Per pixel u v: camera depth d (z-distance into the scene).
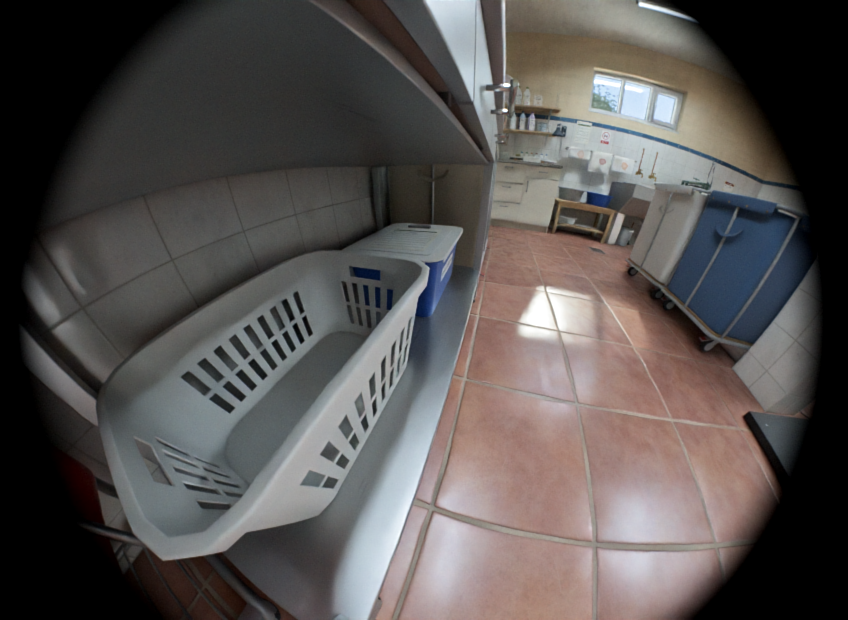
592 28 1.193
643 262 1.297
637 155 1.956
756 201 0.397
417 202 1.062
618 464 0.450
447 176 0.940
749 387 0.514
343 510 0.282
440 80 0.119
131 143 0.064
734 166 1.318
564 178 2.541
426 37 0.064
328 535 0.248
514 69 1.930
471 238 1.081
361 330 0.629
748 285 0.488
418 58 0.090
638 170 2.037
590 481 0.433
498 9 0.117
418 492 0.454
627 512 0.347
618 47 1.284
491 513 0.407
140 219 0.252
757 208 0.398
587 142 2.150
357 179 0.896
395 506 0.291
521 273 1.501
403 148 0.356
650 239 1.228
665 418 0.530
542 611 0.229
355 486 0.315
